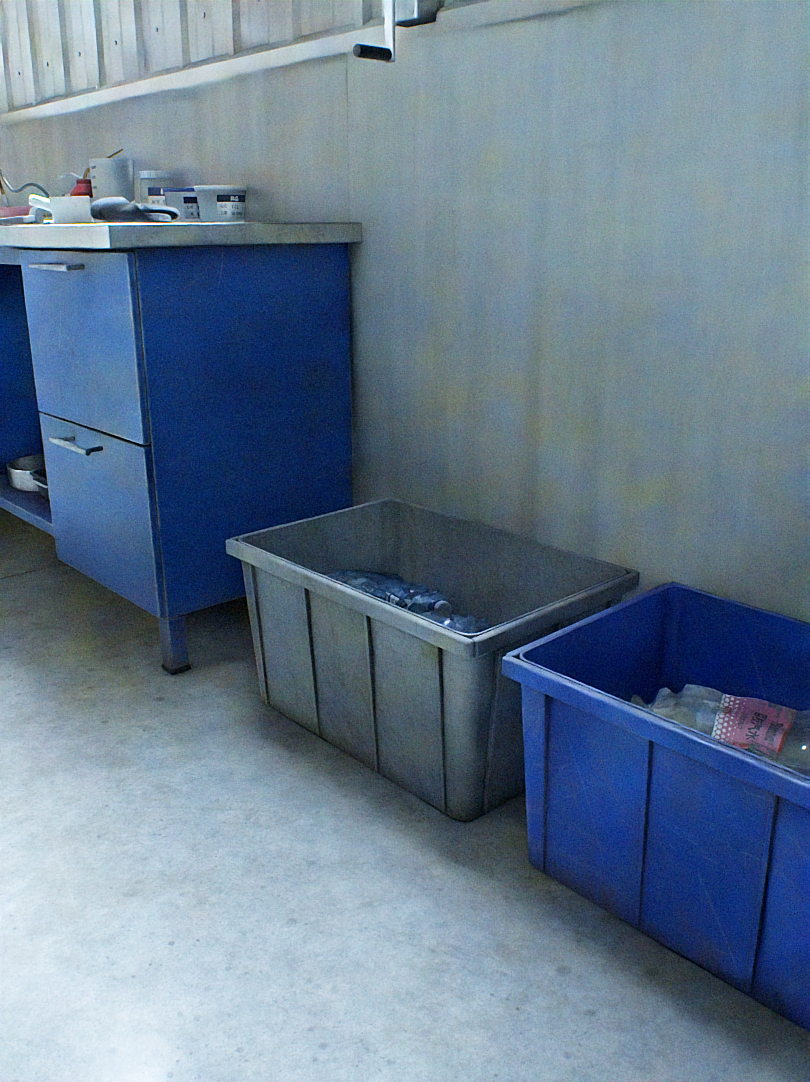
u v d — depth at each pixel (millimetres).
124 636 2046
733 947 1074
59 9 2660
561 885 1271
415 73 1727
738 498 1442
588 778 1174
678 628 1456
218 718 1706
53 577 2388
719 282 1385
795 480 1367
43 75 2842
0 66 3057
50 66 2799
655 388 1506
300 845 1356
